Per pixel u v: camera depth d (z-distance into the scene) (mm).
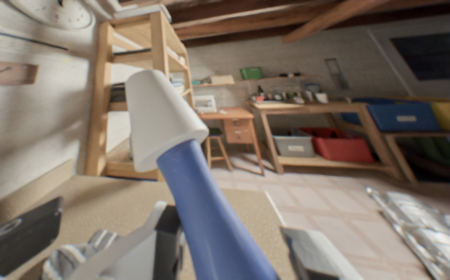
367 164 1027
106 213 265
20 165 303
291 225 726
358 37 1621
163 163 60
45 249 211
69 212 273
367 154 1059
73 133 430
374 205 801
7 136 291
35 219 214
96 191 324
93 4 618
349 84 1506
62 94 417
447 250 478
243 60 1844
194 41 1944
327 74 1580
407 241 567
